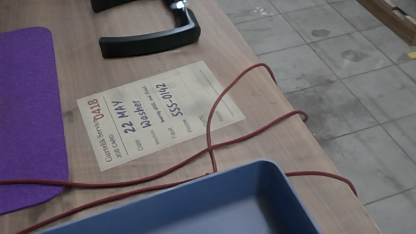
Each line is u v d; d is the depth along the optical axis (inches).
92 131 15.65
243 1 93.06
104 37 18.61
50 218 12.85
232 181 12.32
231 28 20.41
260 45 80.77
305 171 13.35
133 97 16.94
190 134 15.37
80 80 17.88
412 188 56.16
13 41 19.95
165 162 14.50
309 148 14.76
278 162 14.35
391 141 62.17
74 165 14.54
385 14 83.44
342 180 13.48
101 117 16.17
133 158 14.63
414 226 52.04
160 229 12.34
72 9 22.19
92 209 13.23
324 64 75.94
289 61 76.89
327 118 66.04
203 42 19.63
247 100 16.65
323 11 88.98
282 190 11.98
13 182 13.81
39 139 15.30
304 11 89.21
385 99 68.77
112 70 18.31
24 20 21.54
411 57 76.56
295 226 11.67
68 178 14.07
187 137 15.26
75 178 14.13
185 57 18.83
